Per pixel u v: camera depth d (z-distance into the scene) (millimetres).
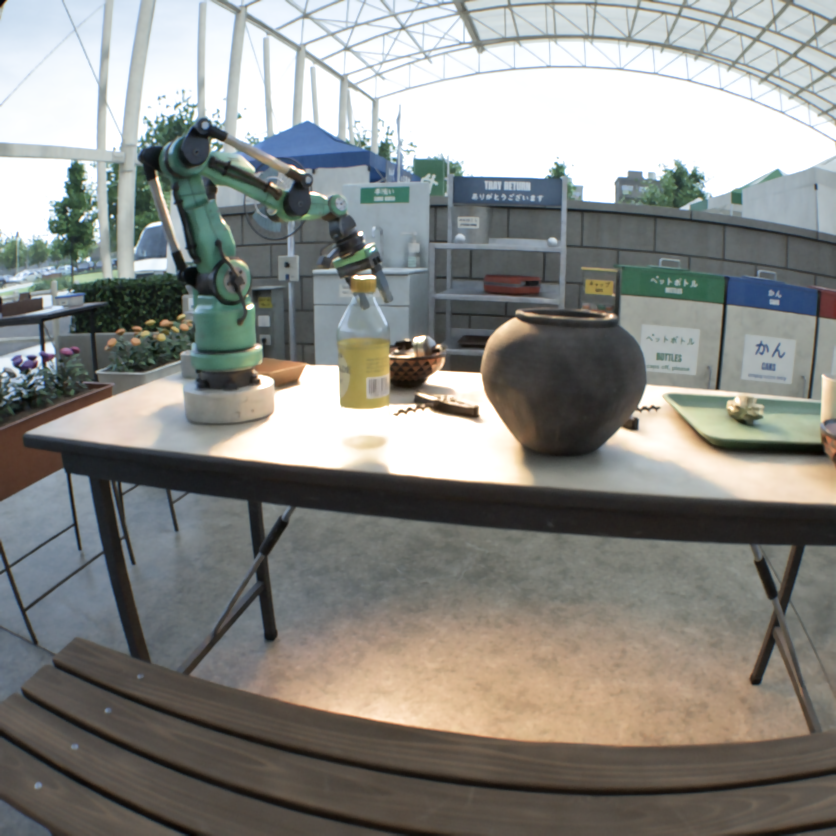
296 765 585
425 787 564
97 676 679
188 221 793
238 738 617
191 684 701
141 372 1906
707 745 593
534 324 700
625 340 689
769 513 598
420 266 3005
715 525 634
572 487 645
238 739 615
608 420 688
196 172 756
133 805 483
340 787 558
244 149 777
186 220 789
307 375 1193
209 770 557
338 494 715
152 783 517
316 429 838
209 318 831
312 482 696
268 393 893
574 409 669
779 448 761
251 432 819
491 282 2677
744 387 2439
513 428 740
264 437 798
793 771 512
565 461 726
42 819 417
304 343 3585
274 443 774
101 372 1835
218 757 580
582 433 697
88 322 4309
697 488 640
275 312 3376
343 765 593
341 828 500
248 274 856
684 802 510
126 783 506
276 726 645
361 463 709
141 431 813
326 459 720
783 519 597
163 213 799
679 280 2380
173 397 1011
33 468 1340
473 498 662
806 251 2839
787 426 879
